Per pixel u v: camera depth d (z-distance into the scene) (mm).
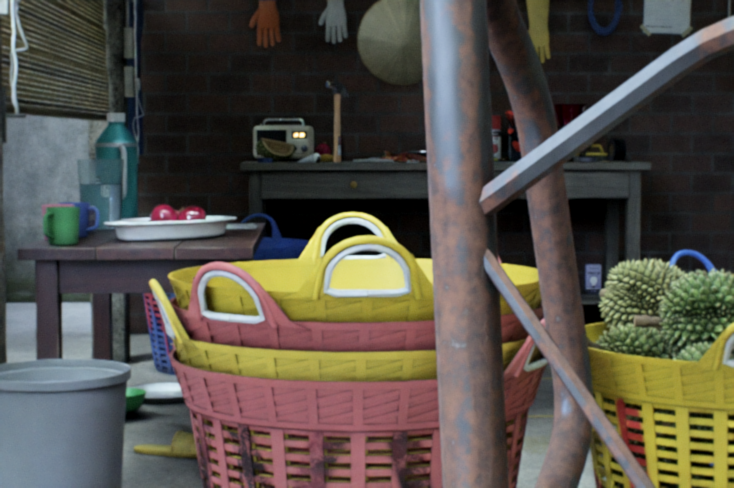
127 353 5868
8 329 6907
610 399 2998
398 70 6634
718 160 6794
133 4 6226
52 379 3288
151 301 5572
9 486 3042
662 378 2724
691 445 2733
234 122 6693
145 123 6678
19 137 7975
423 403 2489
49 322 3607
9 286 8026
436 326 717
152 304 5570
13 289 8028
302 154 6503
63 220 3642
